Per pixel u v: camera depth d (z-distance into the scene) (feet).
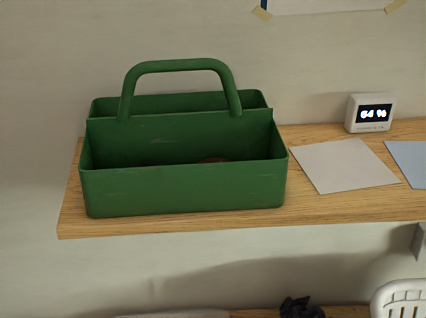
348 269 3.378
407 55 2.459
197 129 2.192
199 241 3.170
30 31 2.301
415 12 2.332
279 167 1.943
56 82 2.461
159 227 2.051
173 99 2.459
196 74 2.468
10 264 3.208
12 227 3.022
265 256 3.277
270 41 2.382
